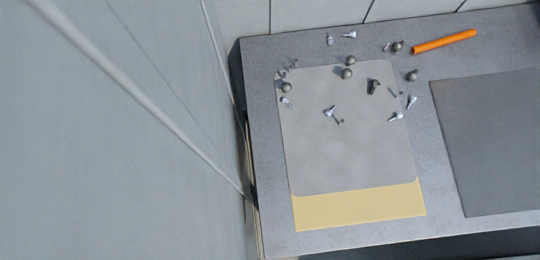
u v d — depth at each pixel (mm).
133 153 199
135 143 204
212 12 802
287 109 971
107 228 155
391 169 920
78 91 145
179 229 278
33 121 113
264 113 974
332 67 1002
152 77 232
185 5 439
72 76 141
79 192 136
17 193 102
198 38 520
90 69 158
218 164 523
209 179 462
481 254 1702
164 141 267
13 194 101
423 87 985
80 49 151
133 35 224
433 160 929
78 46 148
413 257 1705
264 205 907
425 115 963
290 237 884
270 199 911
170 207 261
